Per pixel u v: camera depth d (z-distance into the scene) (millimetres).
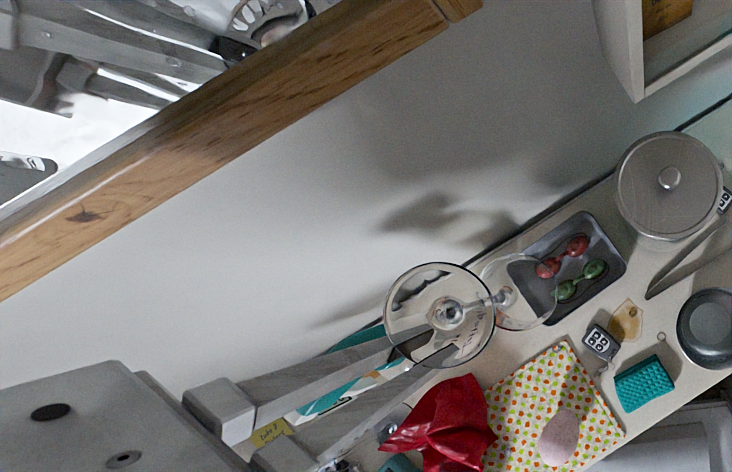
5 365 194
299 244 245
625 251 466
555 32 208
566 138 329
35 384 102
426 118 210
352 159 206
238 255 221
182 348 275
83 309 191
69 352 212
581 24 215
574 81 260
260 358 371
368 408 160
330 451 144
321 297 330
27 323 179
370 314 440
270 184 189
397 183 248
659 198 304
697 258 466
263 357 373
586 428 451
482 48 189
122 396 111
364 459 453
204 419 124
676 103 404
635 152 306
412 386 184
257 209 198
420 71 180
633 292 463
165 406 115
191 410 125
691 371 459
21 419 96
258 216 203
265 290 270
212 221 188
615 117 348
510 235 478
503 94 230
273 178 186
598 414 452
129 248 175
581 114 307
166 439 110
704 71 372
